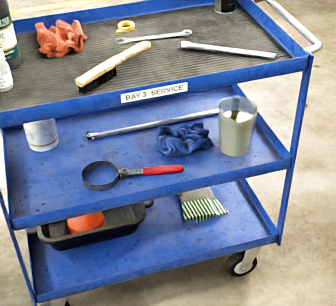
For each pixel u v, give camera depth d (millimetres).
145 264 1660
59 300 1620
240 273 1823
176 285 1822
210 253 1650
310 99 2684
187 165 1527
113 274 1634
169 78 1282
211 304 1758
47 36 1378
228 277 1841
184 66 1325
